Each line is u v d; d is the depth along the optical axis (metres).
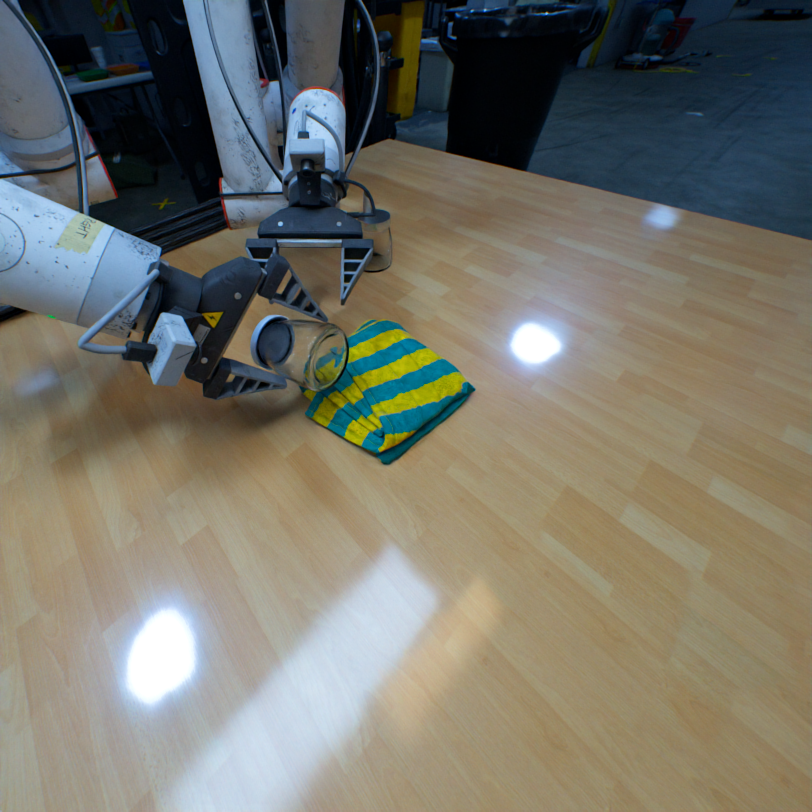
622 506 0.339
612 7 4.522
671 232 0.661
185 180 3.000
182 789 0.236
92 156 0.555
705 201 2.148
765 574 0.295
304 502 0.362
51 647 0.294
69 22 3.773
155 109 3.957
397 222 0.761
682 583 0.295
